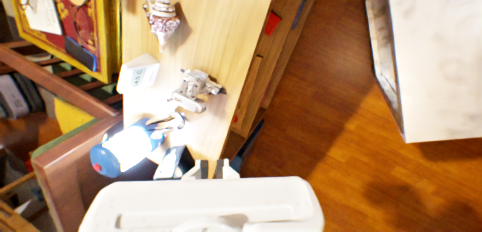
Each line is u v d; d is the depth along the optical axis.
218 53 0.428
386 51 0.744
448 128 0.412
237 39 0.401
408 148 0.996
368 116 1.003
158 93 0.540
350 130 1.064
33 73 0.823
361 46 0.893
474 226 1.033
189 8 0.411
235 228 0.155
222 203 0.183
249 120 0.833
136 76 0.464
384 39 0.731
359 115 1.017
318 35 0.937
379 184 1.129
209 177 0.605
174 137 0.589
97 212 0.167
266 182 0.209
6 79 1.821
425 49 0.374
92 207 0.172
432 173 1.003
